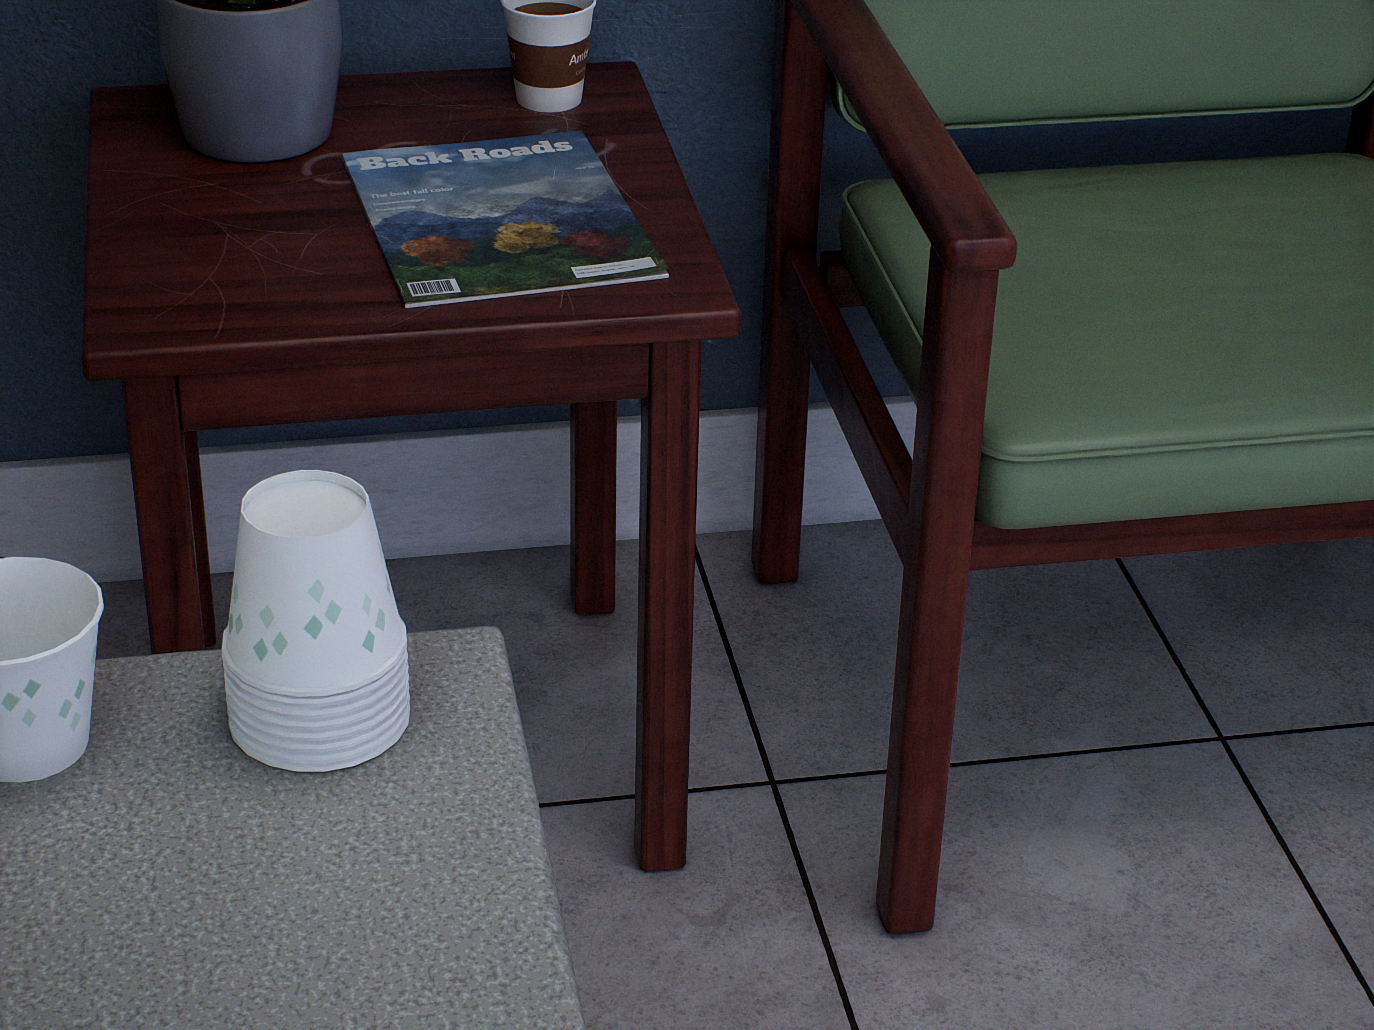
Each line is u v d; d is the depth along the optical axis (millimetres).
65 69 2277
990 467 1931
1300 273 2166
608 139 2138
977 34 2262
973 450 1886
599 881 2195
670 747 2133
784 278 2375
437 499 2576
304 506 850
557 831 2250
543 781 2308
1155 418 1957
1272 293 2134
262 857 830
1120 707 2423
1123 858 2238
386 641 861
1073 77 2296
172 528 1930
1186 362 2027
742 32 2377
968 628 2526
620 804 2283
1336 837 2269
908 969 2113
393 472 2549
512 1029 767
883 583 2588
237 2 2042
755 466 2538
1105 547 2021
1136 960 2129
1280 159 2361
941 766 2046
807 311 2289
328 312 1872
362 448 2528
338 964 788
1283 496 1986
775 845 2241
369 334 1847
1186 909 2184
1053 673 2466
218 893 814
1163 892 2201
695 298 1904
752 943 2135
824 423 2612
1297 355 2041
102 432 2481
